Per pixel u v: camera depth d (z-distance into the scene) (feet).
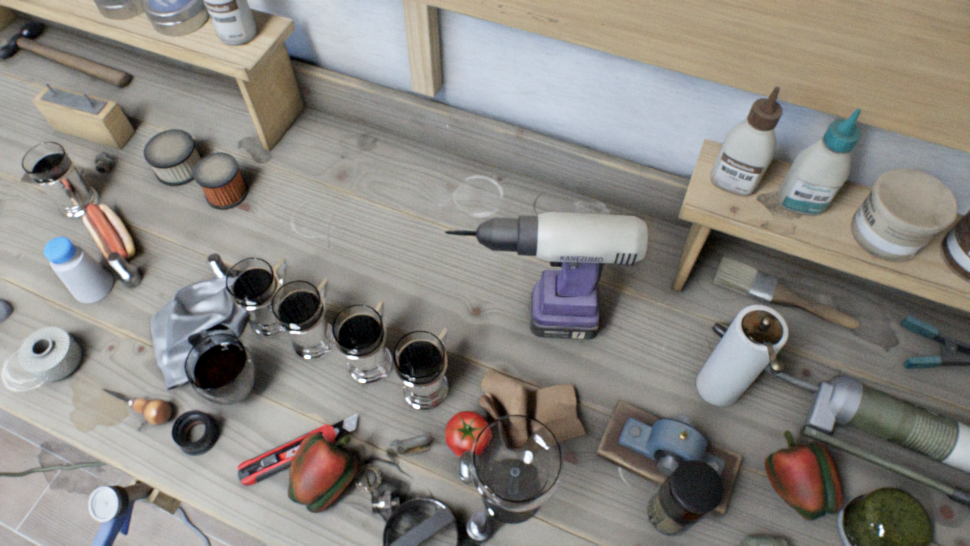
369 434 2.951
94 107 3.715
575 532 2.715
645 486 2.805
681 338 3.162
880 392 2.823
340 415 3.000
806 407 2.969
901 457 2.841
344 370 3.114
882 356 3.090
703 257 3.399
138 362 3.157
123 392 3.079
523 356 3.132
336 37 3.583
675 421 2.671
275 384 3.085
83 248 3.513
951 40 2.159
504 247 2.646
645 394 3.020
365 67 3.680
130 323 3.269
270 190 3.690
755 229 2.658
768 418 2.947
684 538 2.692
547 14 2.738
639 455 2.815
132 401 2.987
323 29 3.574
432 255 3.440
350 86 3.705
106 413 3.026
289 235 3.527
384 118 3.809
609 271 3.367
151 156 3.624
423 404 2.974
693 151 3.191
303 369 3.121
